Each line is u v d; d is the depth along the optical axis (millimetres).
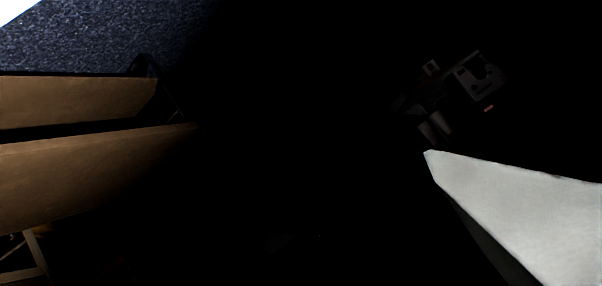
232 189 6090
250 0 2258
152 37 2022
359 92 5734
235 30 2426
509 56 2211
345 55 4020
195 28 2172
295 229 8652
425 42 3506
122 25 1827
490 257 64
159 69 2076
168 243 5173
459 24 3511
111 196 2092
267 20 2551
